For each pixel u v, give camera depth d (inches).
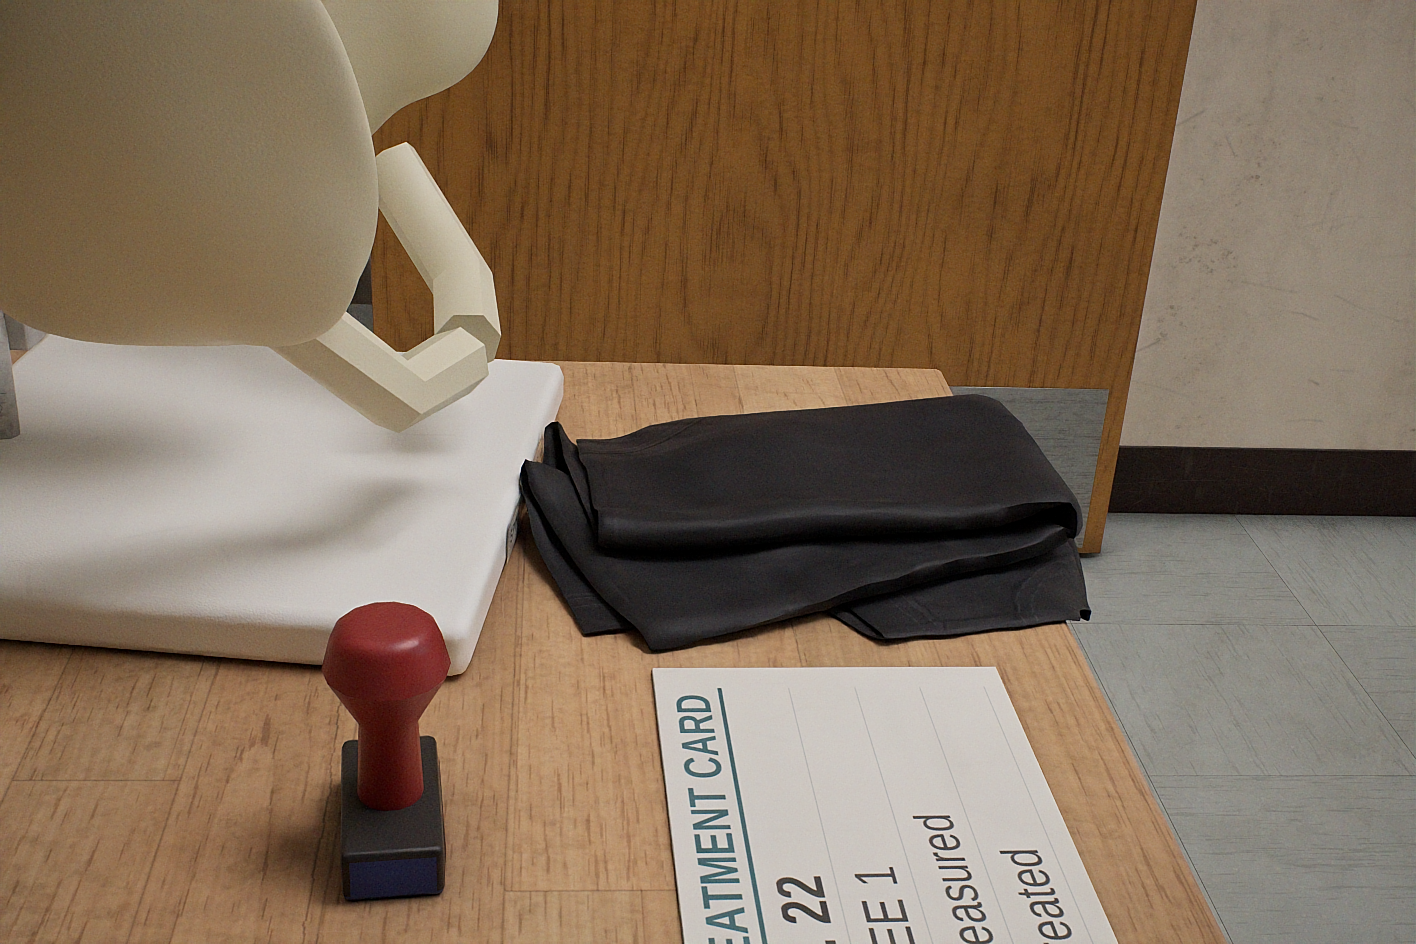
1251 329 88.33
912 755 18.40
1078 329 81.63
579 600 20.87
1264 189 85.01
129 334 18.24
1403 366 89.89
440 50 23.15
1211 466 91.46
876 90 75.85
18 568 19.67
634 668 19.77
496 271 78.33
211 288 17.51
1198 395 89.80
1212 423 90.59
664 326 80.09
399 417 19.74
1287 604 84.42
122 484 21.65
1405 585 86.78
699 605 20.53
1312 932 62.78
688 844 16.87
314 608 19.23
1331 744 73.72
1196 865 65.90
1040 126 77.10
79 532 20.50
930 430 24.05
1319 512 93.20
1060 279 80.44
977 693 19.55
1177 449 90.87
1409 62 82.66
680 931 15.84
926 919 16.06
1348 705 76.54
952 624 20.85
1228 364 89.13
